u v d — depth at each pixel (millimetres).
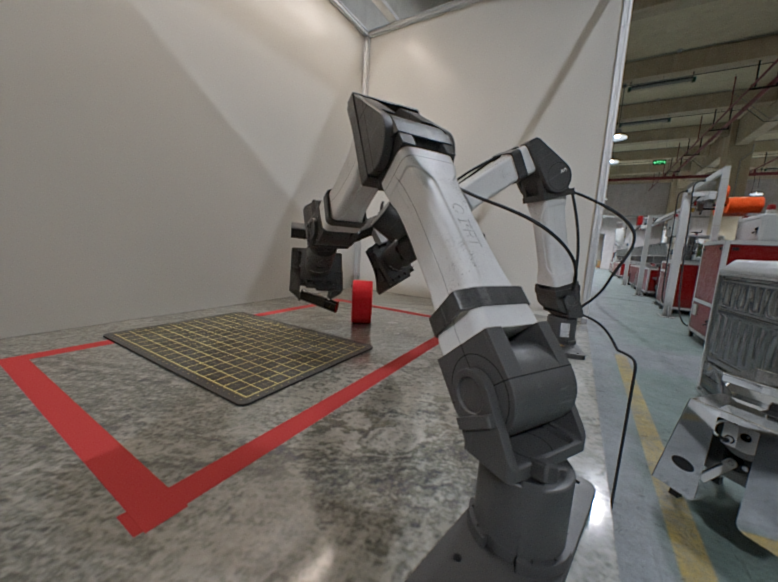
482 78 1115
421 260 290
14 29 539
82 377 443
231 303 951
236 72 880
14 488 251
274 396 423
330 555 214
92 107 636
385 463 307
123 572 195
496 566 202
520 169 620
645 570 950
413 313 988
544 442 225
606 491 287
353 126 365
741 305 1891
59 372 453
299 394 433
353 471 294
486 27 1093
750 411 1036
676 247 5116
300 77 1069
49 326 621
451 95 1176
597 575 210
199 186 832
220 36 831
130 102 688
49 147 592
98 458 289
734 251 3240
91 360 501
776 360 1599
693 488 1099
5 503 237
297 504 253
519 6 1036
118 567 197
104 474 271
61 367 469
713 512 1186
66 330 635
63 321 638
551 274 686
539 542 196
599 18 931
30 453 290
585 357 661
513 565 204
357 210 485
